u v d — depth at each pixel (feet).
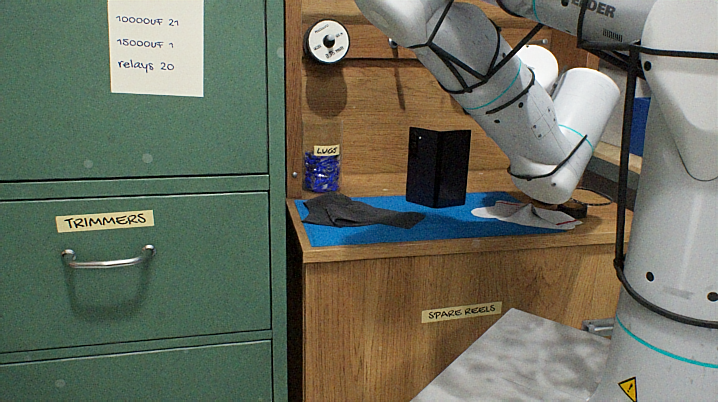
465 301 3.601
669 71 1.411
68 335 3.073
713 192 1.426
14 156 2.761
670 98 1.423
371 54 4.458
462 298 3.590
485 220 3.761
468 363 2.211
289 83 3.862
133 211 2.958
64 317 3.040
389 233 3.499
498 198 4.224
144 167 2.908
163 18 2.727
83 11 2.647
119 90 2.776
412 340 3.599
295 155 4.013
